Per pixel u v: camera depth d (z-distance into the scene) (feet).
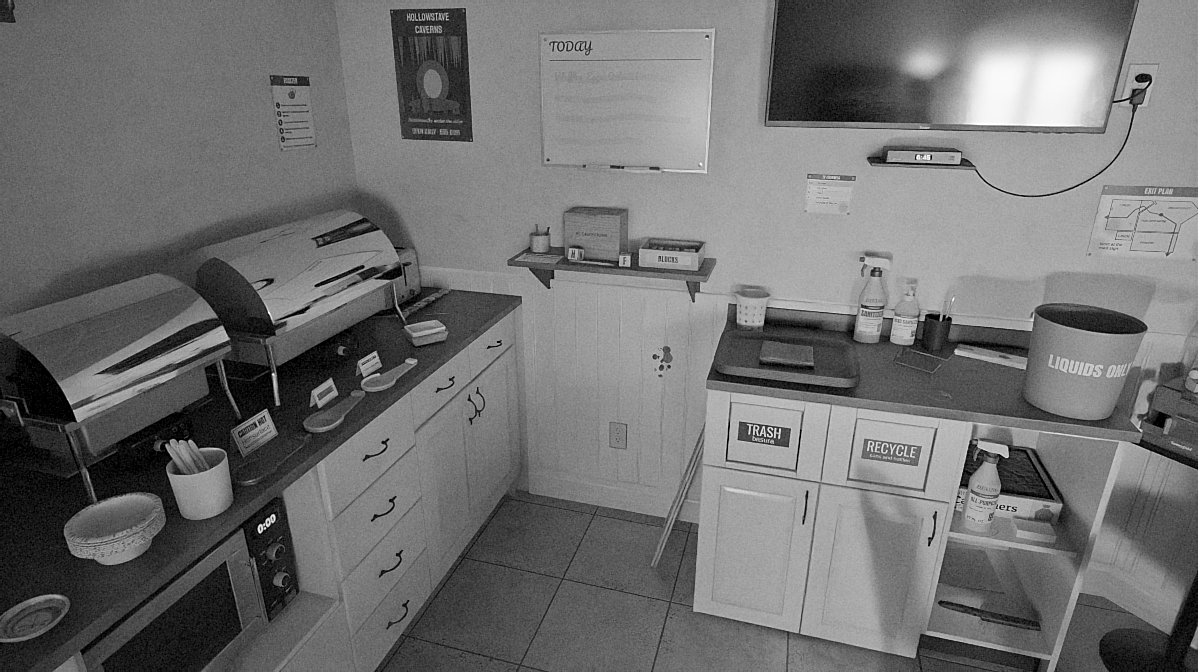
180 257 5.544
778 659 6.919
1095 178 6.437
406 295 8.293
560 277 8.416
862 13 6.284
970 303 7.137
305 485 5.339
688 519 9.042
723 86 7.115
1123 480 7.281
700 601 7.374
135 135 5.822
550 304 8.566
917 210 6.980
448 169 8.358
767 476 6.625
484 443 8.262
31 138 5.040
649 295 8.105
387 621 6.470
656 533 8.826
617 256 7.619
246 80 6.909
